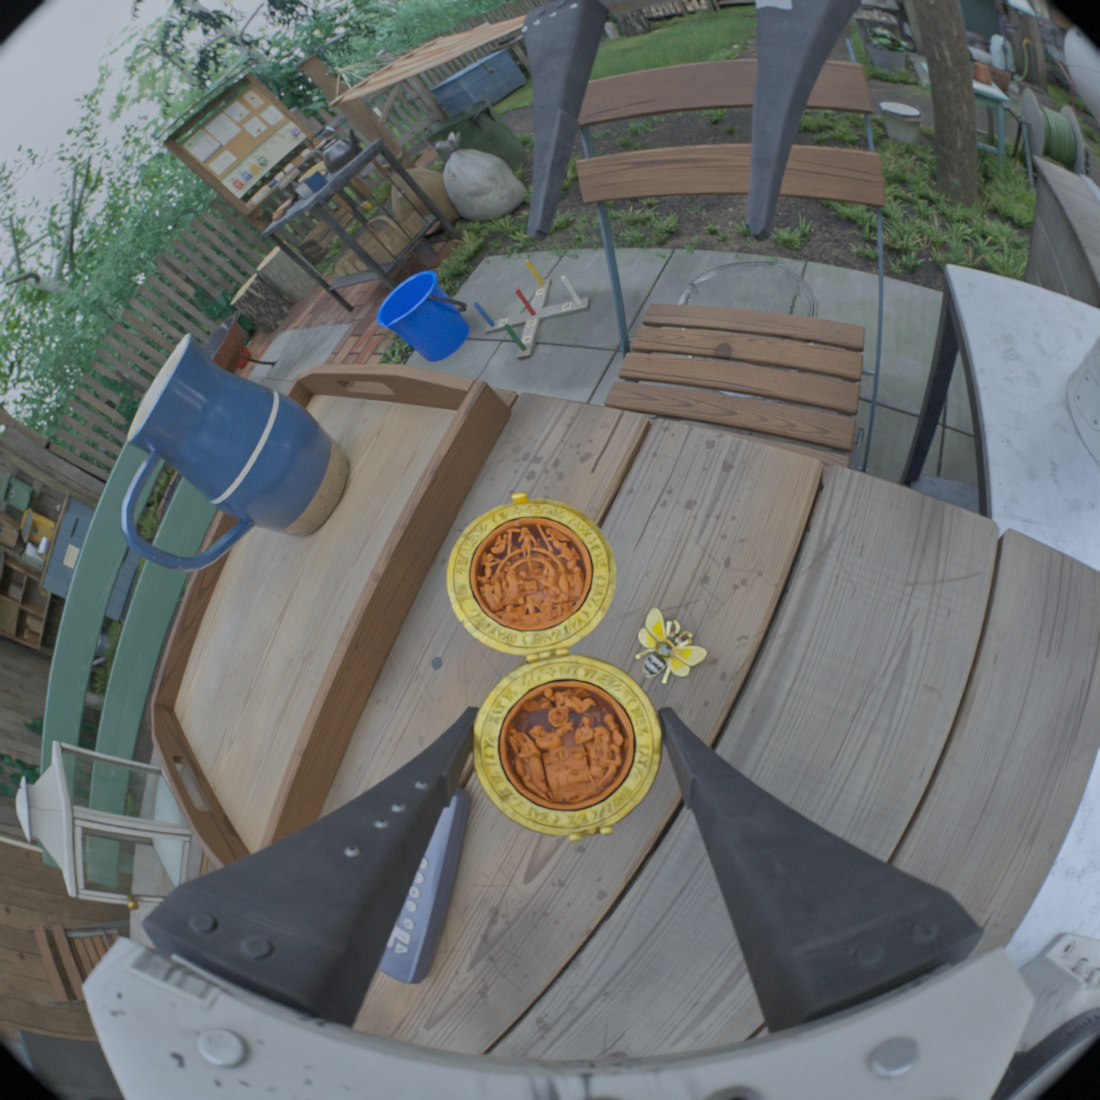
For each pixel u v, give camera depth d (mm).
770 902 55
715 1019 143
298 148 2802
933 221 984
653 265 1430
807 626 212
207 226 3194
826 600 212
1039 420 252
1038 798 113
